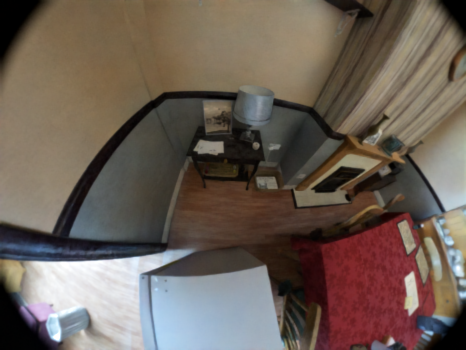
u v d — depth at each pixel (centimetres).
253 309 22.2
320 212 130.2
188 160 148.8
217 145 87.2
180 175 130.1
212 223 111.9
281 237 109.8
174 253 88.6
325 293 31.4
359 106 46.3
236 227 112.4
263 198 135.3
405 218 53.2
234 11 34.0
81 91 19.4
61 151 17.1
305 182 122.7
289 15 33.7
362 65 34.2
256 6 31.4
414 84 22.9
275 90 76.6
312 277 42.7
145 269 73.2
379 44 21.0
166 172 99.7
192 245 96.1
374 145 66.7
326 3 23.2
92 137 29.1
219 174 117.3
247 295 24.9
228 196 132.0
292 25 38.3
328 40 40.8
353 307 24.0
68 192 19.9
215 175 119.4
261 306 22.9
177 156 119.3
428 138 62.2
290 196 140.5
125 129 46.2
